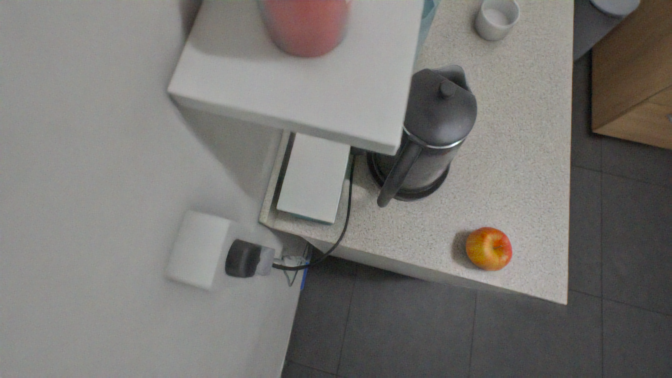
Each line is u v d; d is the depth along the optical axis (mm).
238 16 257
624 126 1469
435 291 1414
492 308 1393
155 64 227
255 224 540
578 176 1547
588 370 1324
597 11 1400
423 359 1343
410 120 416
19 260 159
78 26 165
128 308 251
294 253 1013
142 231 249
